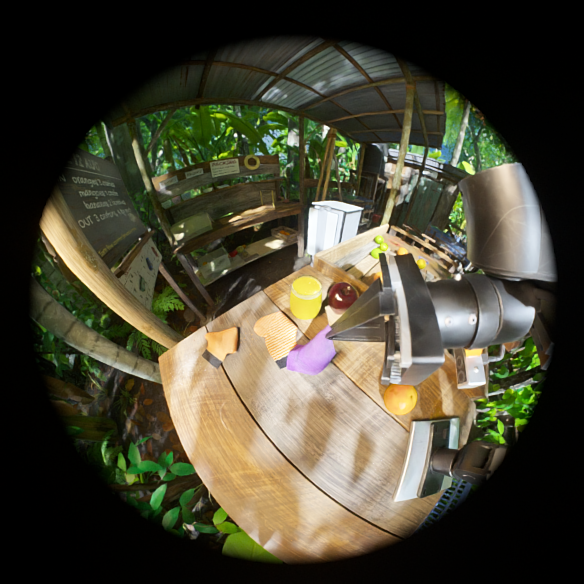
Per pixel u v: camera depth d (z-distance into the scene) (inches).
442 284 2.25
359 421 7.17
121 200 8.72
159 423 15.78
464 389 5.67
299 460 5.48
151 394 20.19
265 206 53.44
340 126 45.92
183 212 38.70
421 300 2.32
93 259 3.54
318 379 9.88
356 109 23.91
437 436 3.76
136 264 13.06
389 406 6.48
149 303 14.15
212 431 6.49
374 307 3.25
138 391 18.49
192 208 40.43
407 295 2.66
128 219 11.60
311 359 7.90
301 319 13.88
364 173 101.70
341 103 21.83
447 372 7.76
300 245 72.82
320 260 17.82
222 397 8.61
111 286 5.85
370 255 24.30
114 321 30.04
